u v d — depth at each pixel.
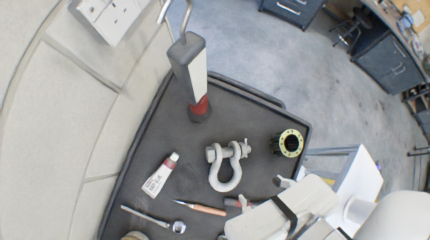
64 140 0.229
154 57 0.414
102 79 0.274
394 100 1.222
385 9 0.552
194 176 0.424
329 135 1.304
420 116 0.855
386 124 1.197
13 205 0.128
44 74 0.153
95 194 0.380
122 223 0.412
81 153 0.284
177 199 0.416
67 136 0.234
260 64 1.507
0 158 0.109
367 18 0.875
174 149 0.442
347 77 1.387
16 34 0.091
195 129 0.447
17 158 0.138
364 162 0.416
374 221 0.079
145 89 0.446
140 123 0.504
